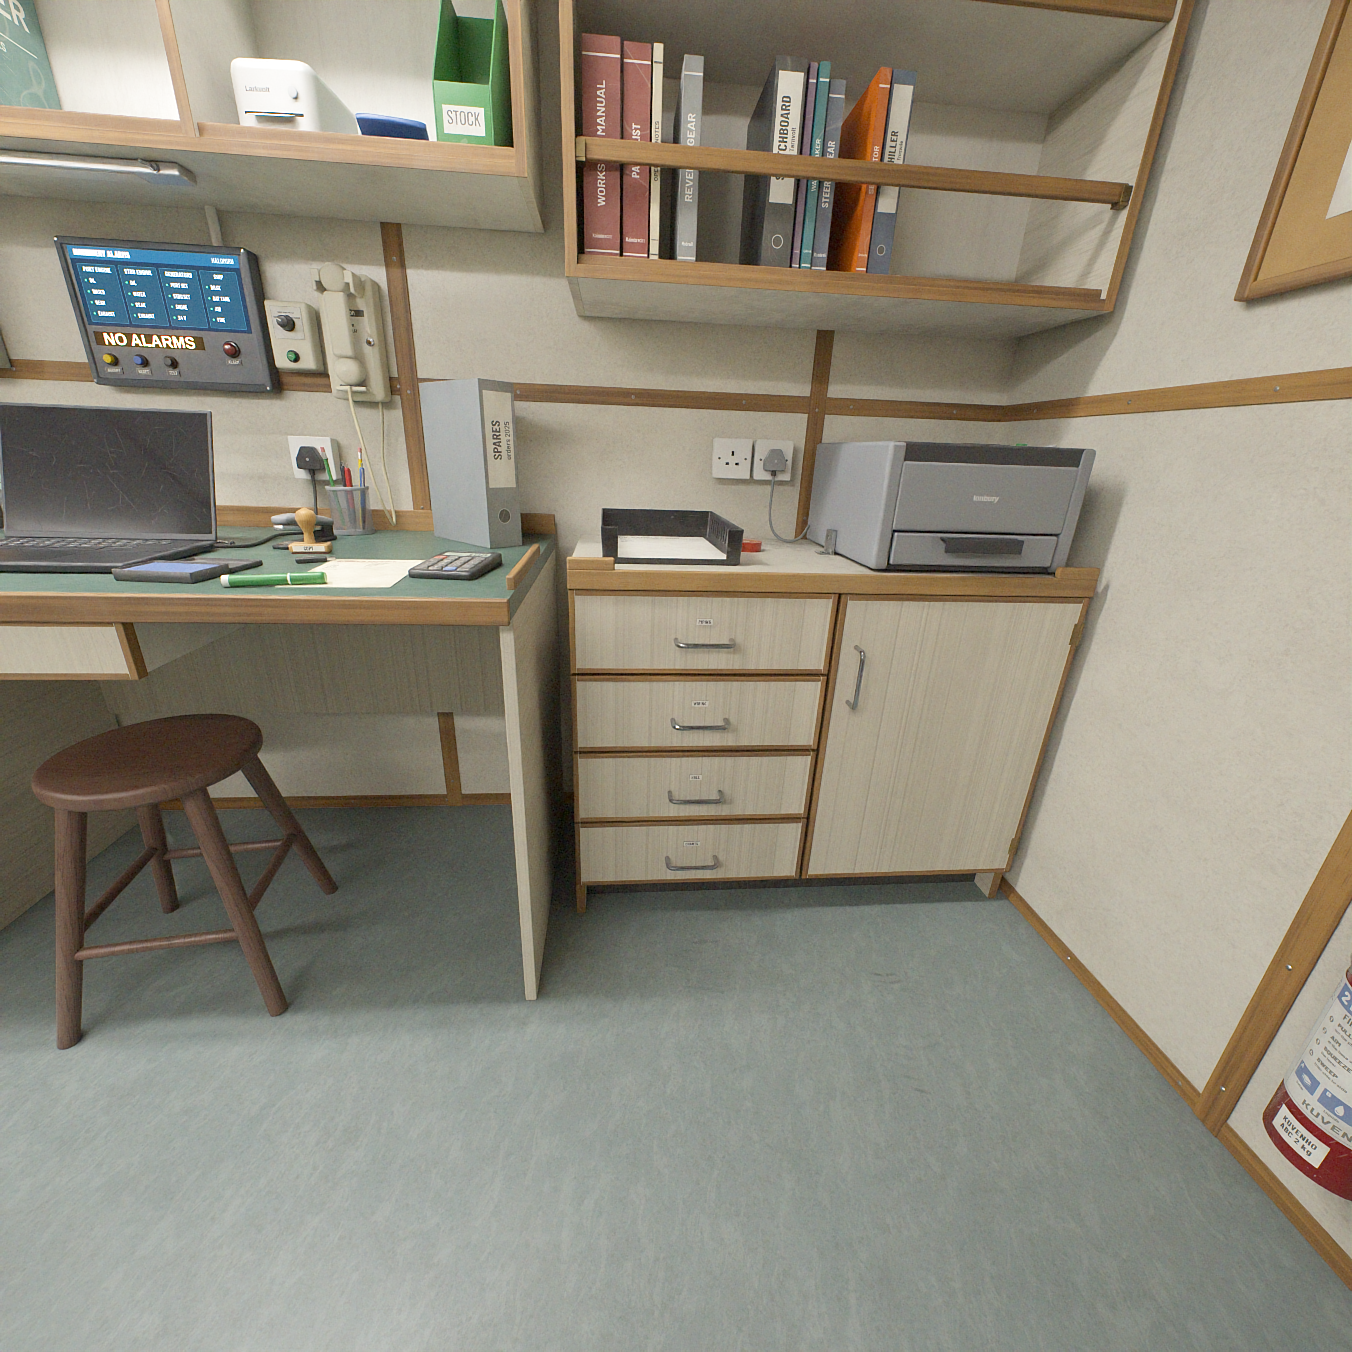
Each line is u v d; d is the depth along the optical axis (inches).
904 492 39.50
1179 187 37.52
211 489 40.51
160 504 40.15
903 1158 33.44
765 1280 28.29
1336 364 29.34
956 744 46.50
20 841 47.79
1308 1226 30.36
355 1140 33.32
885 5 35.75
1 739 46.30
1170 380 38.11
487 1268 28.34
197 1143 32.90
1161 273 38.75
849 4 35.78
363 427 50.47
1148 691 39.64
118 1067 36.67
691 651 41.78
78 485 39.47
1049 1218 31.02
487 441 42.88
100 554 34.81
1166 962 38.32
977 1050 39.74
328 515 52.14
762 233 39.23
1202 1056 35.96
